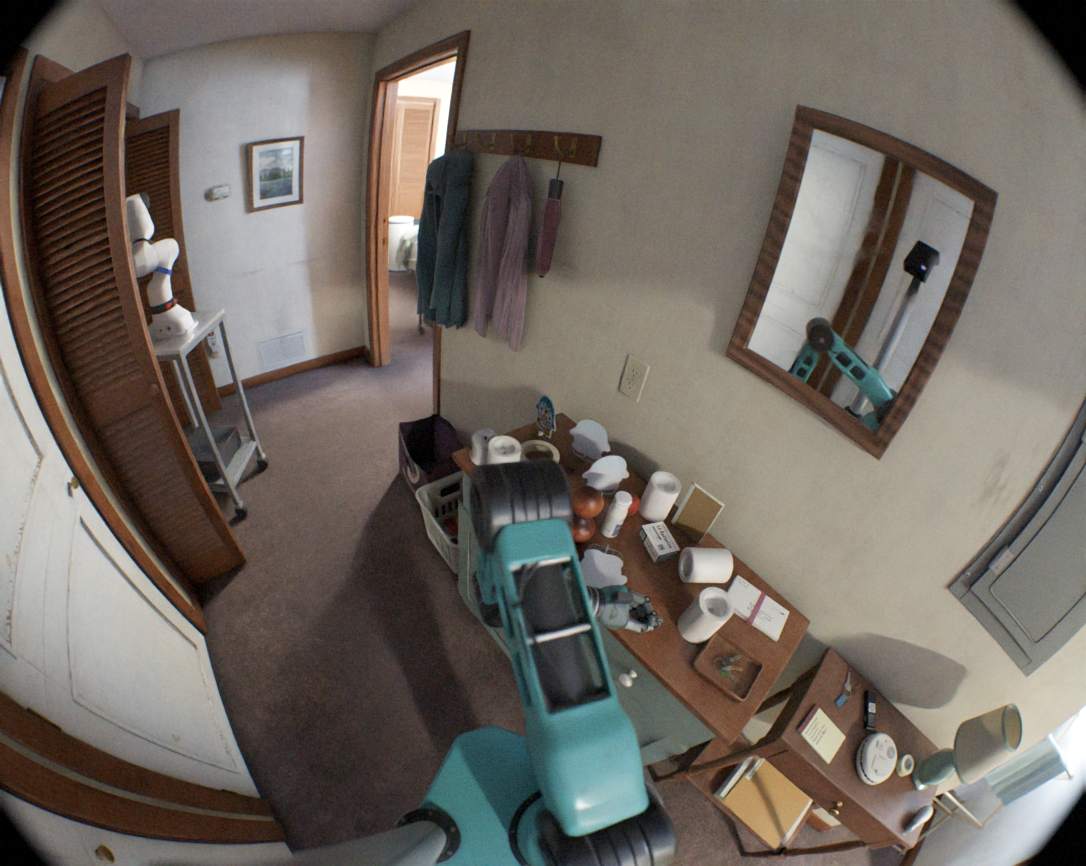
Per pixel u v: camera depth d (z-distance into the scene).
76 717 0.234
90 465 0.675
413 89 3.681
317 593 1.466
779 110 0.503
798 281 0.621
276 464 1.972
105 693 0.372
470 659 1.387
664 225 0.821
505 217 1.136
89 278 0.553
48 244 0.383
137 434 0.880
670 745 0.722
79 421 0.629
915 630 0.559
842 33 0.304
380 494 1.954
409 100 3.754
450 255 1.389
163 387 0.918
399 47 1.360
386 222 2.260
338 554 1.637
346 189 2.136
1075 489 0.217
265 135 1.560
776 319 0.688
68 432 0.555
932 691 0.505
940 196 0.330
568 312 1.164
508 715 1.233
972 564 0.439
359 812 0.841
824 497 0.718
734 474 0.894
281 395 2.452
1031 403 0.304
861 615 0.678
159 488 1.017
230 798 0.570
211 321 1.282
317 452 2.102
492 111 1.087
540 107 0.938
